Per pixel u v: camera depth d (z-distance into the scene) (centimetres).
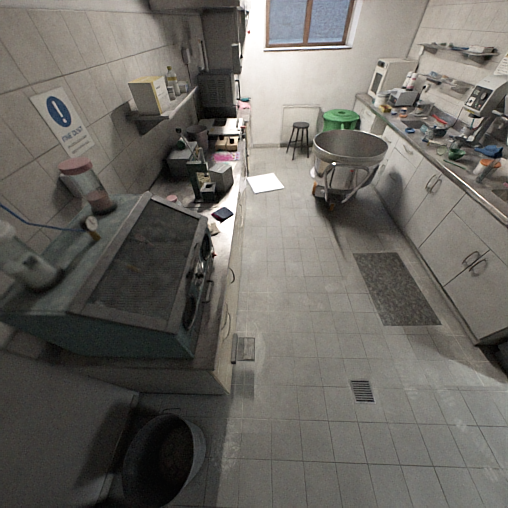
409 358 166.2
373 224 272.8
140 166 154.3
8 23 73.7
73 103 99.3
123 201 92.8
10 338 74.6
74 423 101.3
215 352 90.8
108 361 89.5
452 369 160.4
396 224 270.7
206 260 105.0
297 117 389.6
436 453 130.1
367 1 290.0
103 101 118.1
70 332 67.3
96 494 115.0
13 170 75.3
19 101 77.1
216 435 138.4
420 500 117.8
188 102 255.0
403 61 305.4
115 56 127.7
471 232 168.2
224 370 121.9
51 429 90.1
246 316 193.1
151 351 81.5
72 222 84.0
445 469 125.5
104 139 118.9
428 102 274.9
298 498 119.4
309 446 133.7
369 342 175.1
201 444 121.6
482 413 142.4
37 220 83.5
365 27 308.5
